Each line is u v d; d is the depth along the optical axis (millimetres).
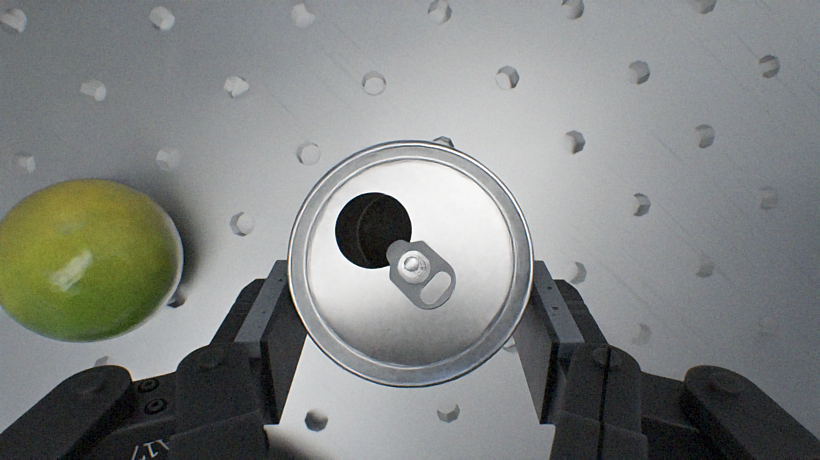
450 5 263
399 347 114
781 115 274
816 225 277
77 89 255
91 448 78
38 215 193
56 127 255
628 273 273
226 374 87
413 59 263
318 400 266
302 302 110
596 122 269
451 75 264
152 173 258
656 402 89
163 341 261
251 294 120
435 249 113
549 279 120
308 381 266
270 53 259
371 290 113
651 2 268
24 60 253
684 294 274
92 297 195
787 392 279
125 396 84
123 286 201
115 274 198
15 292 190
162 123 258
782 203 275
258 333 100
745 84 272
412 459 270
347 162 107
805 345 279
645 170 271
